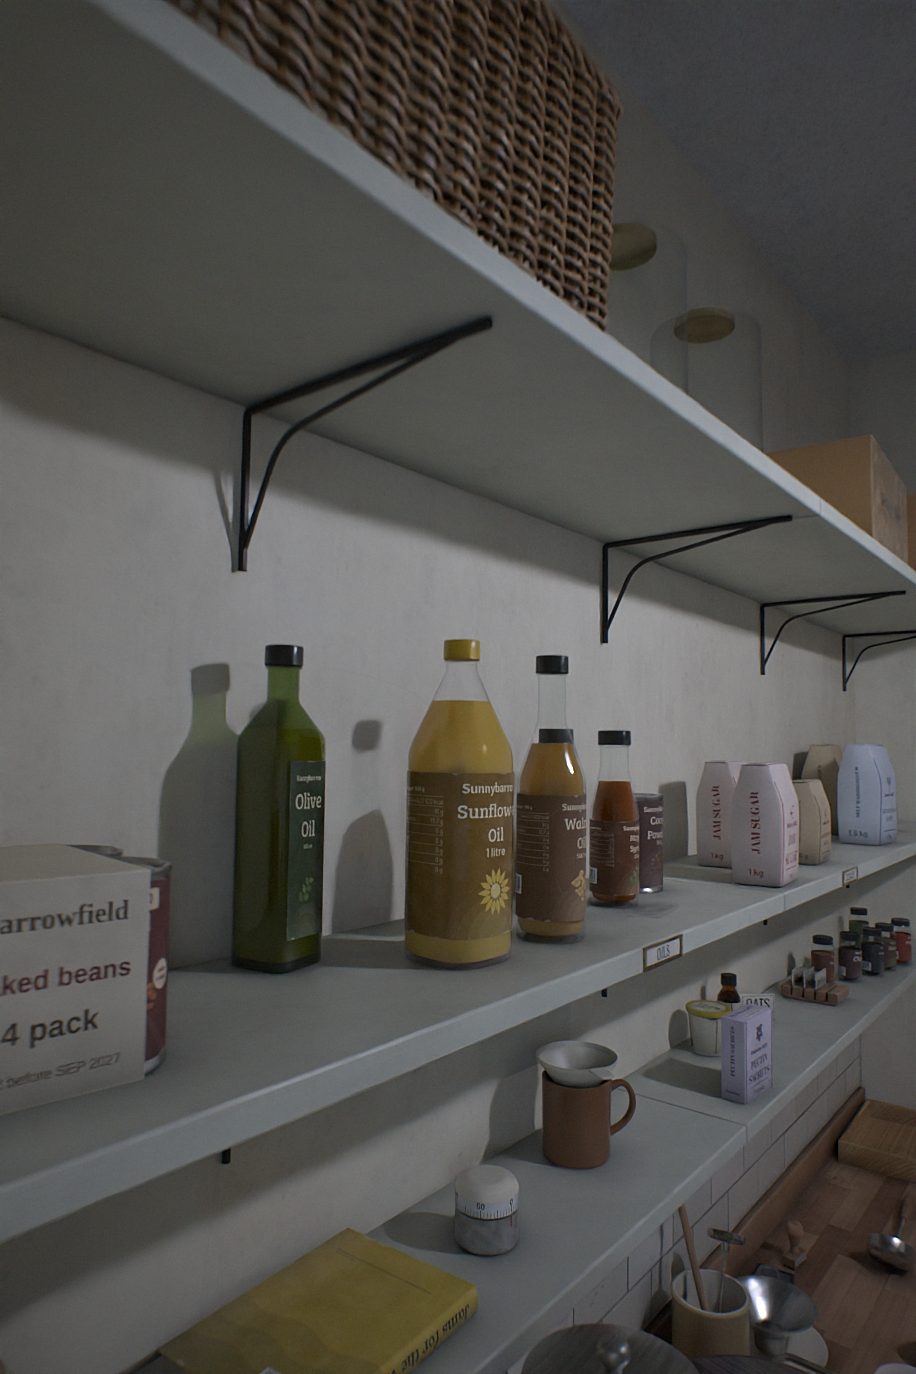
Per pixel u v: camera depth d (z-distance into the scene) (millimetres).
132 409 682
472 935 698
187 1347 646
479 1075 1000
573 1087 986
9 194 465
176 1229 689
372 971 690
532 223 632
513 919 903
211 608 735
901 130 1467
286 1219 775
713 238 1641
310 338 631
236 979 660
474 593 1022
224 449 750
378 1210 866
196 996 615
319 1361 634
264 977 667
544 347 641
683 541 1241
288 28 446
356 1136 846
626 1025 1277
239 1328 669
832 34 1270
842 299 2031
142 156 434
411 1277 738
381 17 508
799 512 1079
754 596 1683
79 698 641
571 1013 1159
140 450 687
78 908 444
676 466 909
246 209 477
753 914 1002
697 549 1290
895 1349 1341
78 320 607
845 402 2341
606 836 976
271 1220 762
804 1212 1745
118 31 356
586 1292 787
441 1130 945
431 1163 930
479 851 705
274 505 791
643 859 1074
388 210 478
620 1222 872
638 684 1340
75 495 644
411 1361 652
